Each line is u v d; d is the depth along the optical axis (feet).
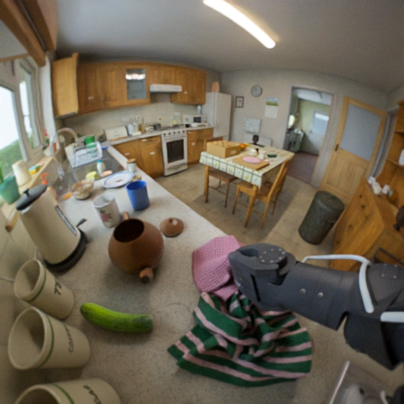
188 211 1.692
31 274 0.462
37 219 0.624
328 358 0.337
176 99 8.074
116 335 0.559
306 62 4.668
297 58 4.609
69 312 0.554
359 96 4.046
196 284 0.952
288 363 0.385
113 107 5.696
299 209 6.558
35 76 1.361
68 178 2.459
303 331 0.508
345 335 0.179
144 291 0.878
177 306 0.812
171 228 1.363
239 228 5.502
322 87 5.595
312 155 17.258
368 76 2.499
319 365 0.322
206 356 0.501
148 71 5.815
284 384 0.292
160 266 1.075
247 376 0.376
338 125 5.983
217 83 8.779
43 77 1.675
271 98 8.448
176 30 3.416
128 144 6.440
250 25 2.646
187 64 7.862
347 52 2.001
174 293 0.893
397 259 1.022
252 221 5.843
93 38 2.292
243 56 6.148
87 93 4.337
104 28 1.995
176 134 8.130
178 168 9.435
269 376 0.339
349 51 1.871
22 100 1.042
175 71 6.816
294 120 17.213
